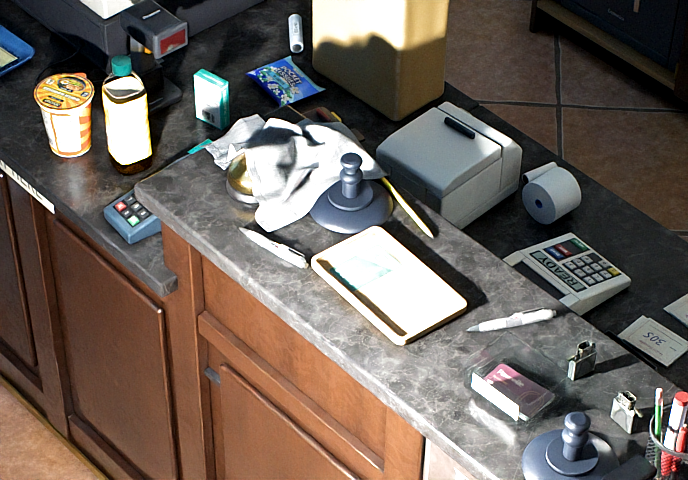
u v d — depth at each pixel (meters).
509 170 2.759
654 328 2.607
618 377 2.270
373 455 2.523
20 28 3.121
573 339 2.316
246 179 2.476
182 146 2.899
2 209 3.135
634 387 2.258
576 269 2.645
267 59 3.059
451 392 2.252
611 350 2.303
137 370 3.022
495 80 4.422
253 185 2.465
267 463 2.799
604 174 4.176
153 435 3.113
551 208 2.729
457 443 2.193
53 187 2.829
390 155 2.696
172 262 2.678
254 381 2.717
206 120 2.938
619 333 2.605
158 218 2.729
